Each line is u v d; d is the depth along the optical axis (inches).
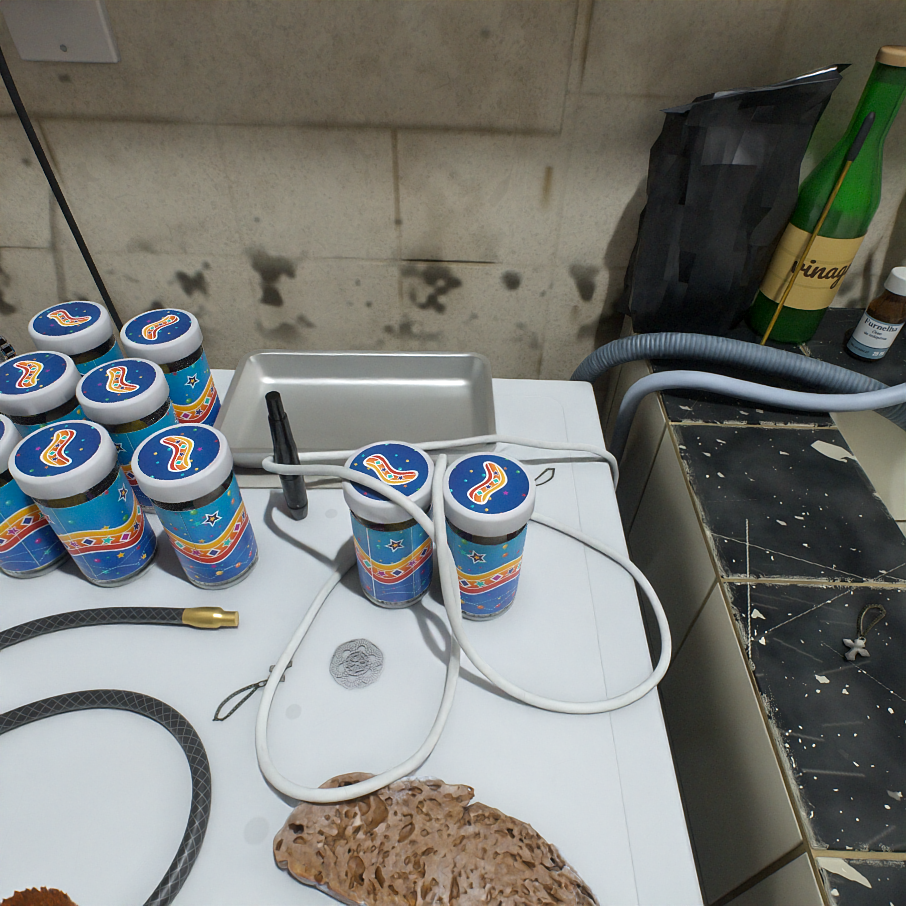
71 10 18.62
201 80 20.21
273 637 16.03
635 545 23.30
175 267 24.82
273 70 19.96
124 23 19.17
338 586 17.17
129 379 16.51
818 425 20.09
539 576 17.55
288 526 18.62
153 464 14.31
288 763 13.86
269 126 21.11
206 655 15.64
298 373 23.07
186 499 14.25
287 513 18.98
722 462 18.77
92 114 20.98
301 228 23.58
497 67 19.75
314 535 18.41
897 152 21.18
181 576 17.29
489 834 12.52
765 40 19.05
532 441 19.74
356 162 21.85
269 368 22.94
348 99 20.49
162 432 15.08
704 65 19.56
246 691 15.01
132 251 24.39
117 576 16.63
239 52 19.64
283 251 24.25
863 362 22.58
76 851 12.58
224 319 26.46
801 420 20.21
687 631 18.04
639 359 22.35
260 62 19.82
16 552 16.27
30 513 15.93
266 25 19.12
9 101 20.77
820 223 19.71
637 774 13.91
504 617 16.60
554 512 19.25
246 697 14.90
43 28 18.96
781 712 13.34
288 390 22.82
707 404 20.69
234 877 12.33
